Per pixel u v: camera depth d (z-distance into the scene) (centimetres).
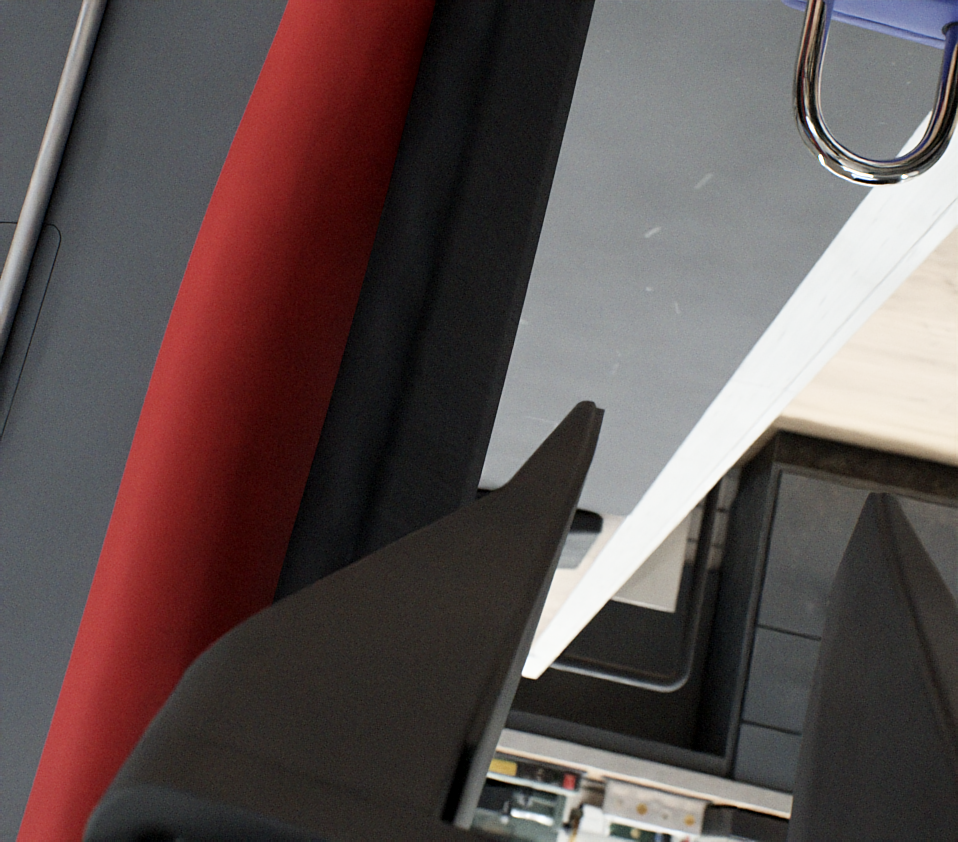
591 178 55.9
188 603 19.3
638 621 422.4
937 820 12.6
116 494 19.7
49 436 20.5
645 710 416.7
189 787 9.9
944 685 13.6
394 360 20.0
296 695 11.1
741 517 411.7
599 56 47.1
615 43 46.1
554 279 67.0
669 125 50.5
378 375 20.0
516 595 13.1
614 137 52.2
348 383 20.2
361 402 20.0
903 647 14.5
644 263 62.9
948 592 15.3
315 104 20.3
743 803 358.0
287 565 19.7
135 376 20.2
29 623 19.6
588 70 48.1
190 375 19.4
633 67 47.3
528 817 387.9
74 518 19.9
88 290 21.0
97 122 21.9
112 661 18.6
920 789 13.1
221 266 19.7
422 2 21.8
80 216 21.5
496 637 12.4
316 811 10.0
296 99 20.2
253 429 20.2
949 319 294.2
